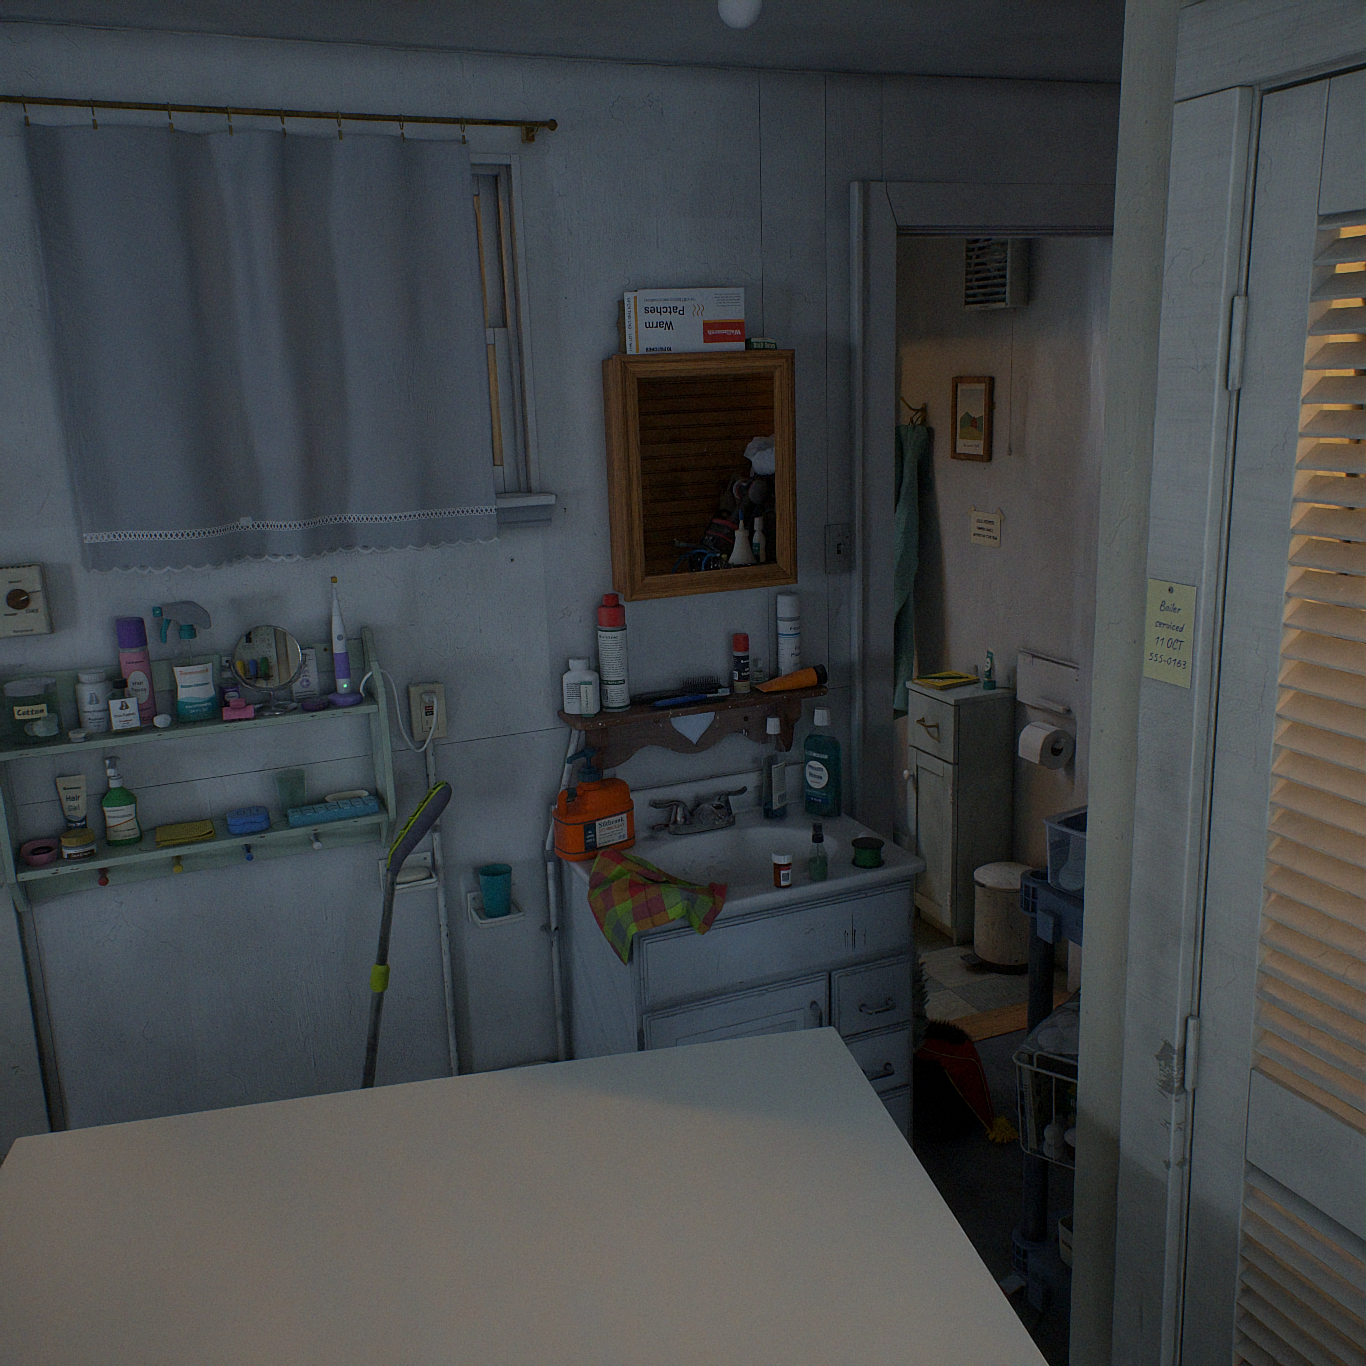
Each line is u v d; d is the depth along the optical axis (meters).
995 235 3.111
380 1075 2.872
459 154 2.472
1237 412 1.339
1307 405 1.270
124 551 2.394
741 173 2.771
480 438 2.583
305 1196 1.519
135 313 2.290
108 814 2.480
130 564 2.398
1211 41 1.284
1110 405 1.498
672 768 2.998
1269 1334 1.482
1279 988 1.401
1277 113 1.252
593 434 2.761
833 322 2.926
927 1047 3.209
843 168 2.859
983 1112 3.093
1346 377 1.245
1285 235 1.259
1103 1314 1.727
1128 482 1.487
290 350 2.397
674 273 2.758
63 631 2.442
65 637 2.445
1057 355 3.645
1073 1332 1.793
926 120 2.901
